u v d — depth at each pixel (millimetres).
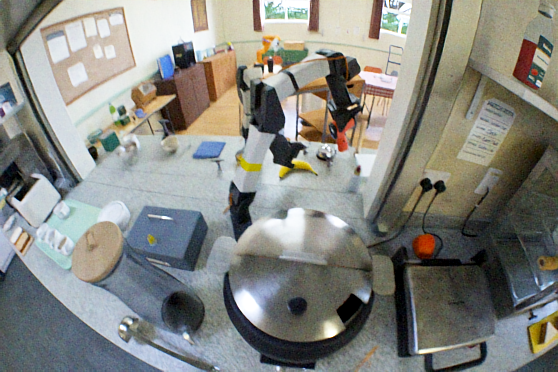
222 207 780
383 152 602
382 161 607
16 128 666
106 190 844
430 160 516
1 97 326
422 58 340
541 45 129
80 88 1372
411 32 363
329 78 558
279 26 4100
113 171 950
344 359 420
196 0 2805
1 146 542
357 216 750
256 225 403
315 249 351
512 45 228
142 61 2185
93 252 224
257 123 559
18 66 334
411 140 464
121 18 1534
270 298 296
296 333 264
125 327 376
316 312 280
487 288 492
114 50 1647
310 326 268
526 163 418
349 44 4163
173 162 985
